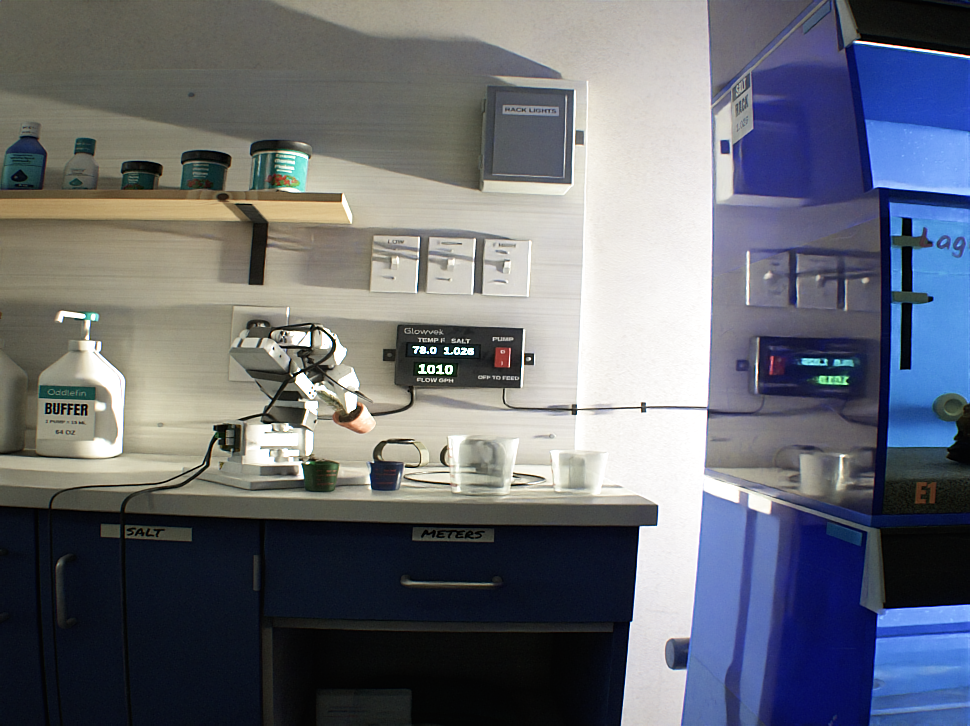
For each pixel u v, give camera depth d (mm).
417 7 1483
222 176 1338
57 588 916
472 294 1455
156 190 1255
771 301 898
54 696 945
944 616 1097
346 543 975
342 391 1230
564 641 1332
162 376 1417
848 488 705
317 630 1419
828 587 721
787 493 829
